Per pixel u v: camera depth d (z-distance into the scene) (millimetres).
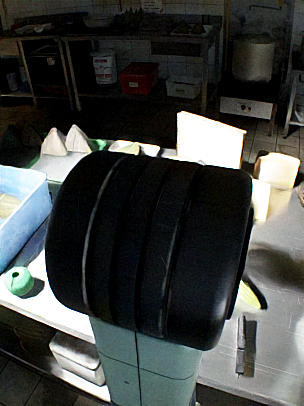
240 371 621
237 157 969
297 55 2544
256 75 2554
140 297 150
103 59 3198
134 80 3069
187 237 140
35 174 1018
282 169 996
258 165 1018
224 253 134
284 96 2988
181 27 2529
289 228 900
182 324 148
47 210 1044
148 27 2789
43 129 3326
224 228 136
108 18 2954
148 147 1267
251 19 2643
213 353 675
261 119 3010
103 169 168
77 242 158
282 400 579
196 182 153
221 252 134
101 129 3169
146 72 3048
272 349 659
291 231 891
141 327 165
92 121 3320
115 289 155
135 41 3296
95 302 165
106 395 1218
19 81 4216
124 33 2762
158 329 160
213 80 3223
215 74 3110
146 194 153
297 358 634
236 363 634
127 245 148
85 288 164
